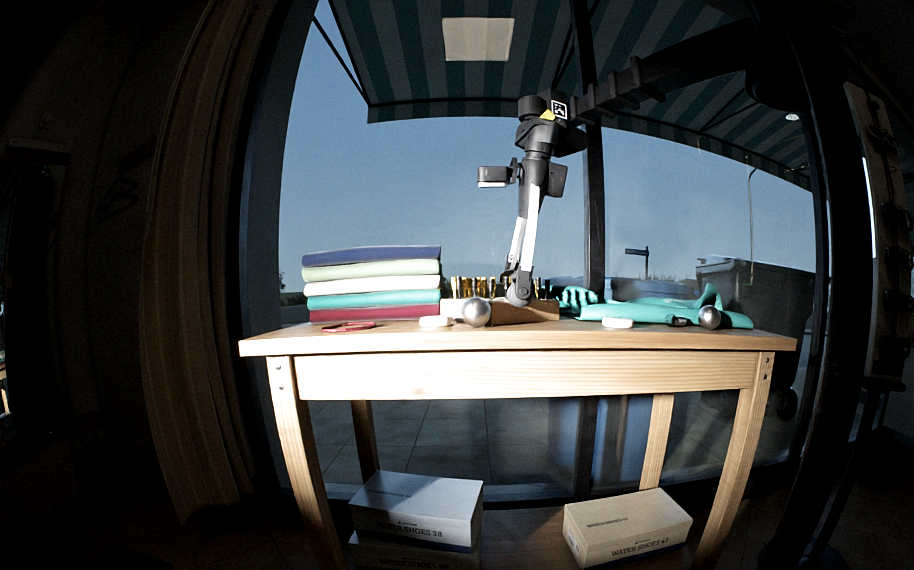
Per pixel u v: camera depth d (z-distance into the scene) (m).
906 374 1.012
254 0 0.484
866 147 0.383
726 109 2.042
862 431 0.583
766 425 1.921
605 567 0.729
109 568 0.514
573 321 0.582
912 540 0.556
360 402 0.850
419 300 0.601
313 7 0.808
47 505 0.450
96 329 0.868
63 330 0.672
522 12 1.394
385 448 1.765
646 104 2.260
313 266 0.559
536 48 1.746
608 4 1.242
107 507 0.793
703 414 2.195
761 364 0.525
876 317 0.494
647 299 0.785
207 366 0.799
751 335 0.483
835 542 0.778
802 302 1.713
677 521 0.744
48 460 0.523
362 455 0.886
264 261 1.049
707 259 2.265
